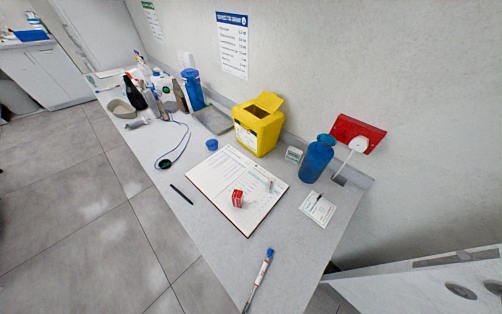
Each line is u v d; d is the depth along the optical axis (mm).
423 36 320
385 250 704
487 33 271
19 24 2154
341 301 942
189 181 597
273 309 361
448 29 295
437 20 299
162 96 1069
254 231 478
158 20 1050
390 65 377
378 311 700
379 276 554
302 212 523
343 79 463
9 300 986
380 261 765
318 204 535
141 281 1066
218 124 858
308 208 524
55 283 1048
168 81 1091
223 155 676
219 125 852
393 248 666
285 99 652
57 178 1620
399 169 485
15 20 2119
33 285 1038
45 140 2014
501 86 288
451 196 428
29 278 1062
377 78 407
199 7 721
